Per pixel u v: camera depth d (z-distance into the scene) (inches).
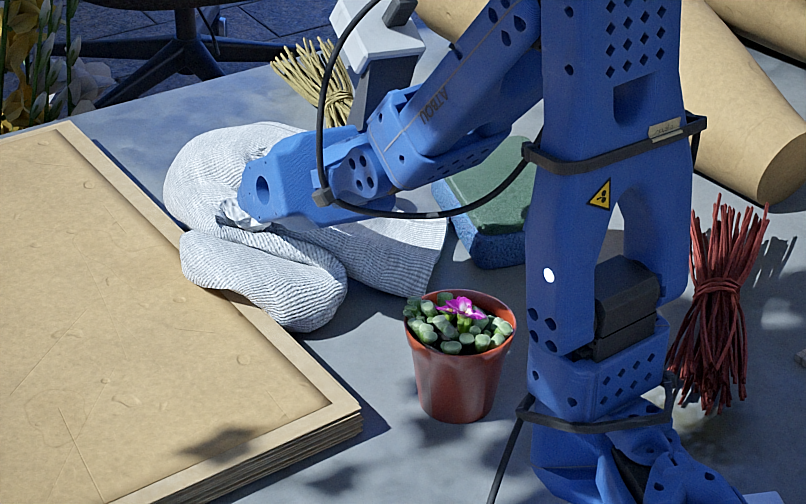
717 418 25.69
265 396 24.90
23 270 28.20
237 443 23.80
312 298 27.15
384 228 30.12
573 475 21.70
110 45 107.45
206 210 28.26
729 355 25.80
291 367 25.64
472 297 25.81
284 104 36.29
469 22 36.14
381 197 24.47
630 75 17.92
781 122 31.05
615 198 18.63
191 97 36.54
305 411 24.57
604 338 19.63
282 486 23.92
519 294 29.02
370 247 28.35
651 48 17.99
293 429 24.17
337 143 24.50
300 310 26.97
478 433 25.21
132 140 34.46
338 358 27.04
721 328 26.74
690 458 20.64
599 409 20.25
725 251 28.84
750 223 31.62
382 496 23.75
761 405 26.04
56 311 27.00
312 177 25.18
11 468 23.14
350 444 24.89
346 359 27.02
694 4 33.30
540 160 18.27
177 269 28.34
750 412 25.86
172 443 23.76
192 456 23.49
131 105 36.09
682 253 20.05
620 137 18.24
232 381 25.24
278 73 36.90
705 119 19.24
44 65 39.04
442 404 25.08
